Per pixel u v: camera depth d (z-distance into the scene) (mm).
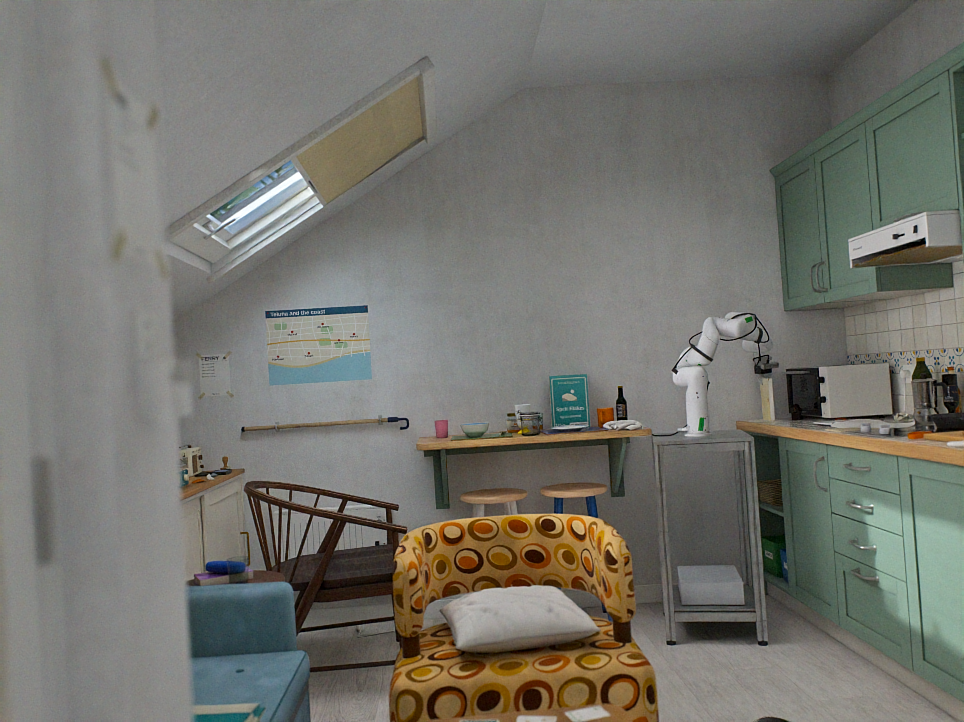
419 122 3531
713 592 3446
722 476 4100
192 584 2729
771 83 4162
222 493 3650
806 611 3618
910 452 2559
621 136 4124
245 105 2392
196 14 1840
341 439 4029
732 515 4097
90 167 732
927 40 3328
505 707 2068
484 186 4089
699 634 3531
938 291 3341
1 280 646
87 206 731
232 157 2669
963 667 2408
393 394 4045
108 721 720
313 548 3925
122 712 721
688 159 4135
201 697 2041
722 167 4141
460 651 2241
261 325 4027
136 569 758
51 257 729
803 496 3436
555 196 4103
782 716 2663
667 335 4107
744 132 4150
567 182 4107
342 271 4050
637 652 2177
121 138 783
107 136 752
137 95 836
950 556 2438
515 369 4072
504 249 4085
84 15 736
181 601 876
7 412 643
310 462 4020
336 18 2259
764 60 3940
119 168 773
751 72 4091
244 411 4013
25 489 663
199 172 2615
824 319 4141
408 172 4076
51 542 680
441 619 3994
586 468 4073
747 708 2741
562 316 4088
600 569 2338
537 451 4066
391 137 3456
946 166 2741
